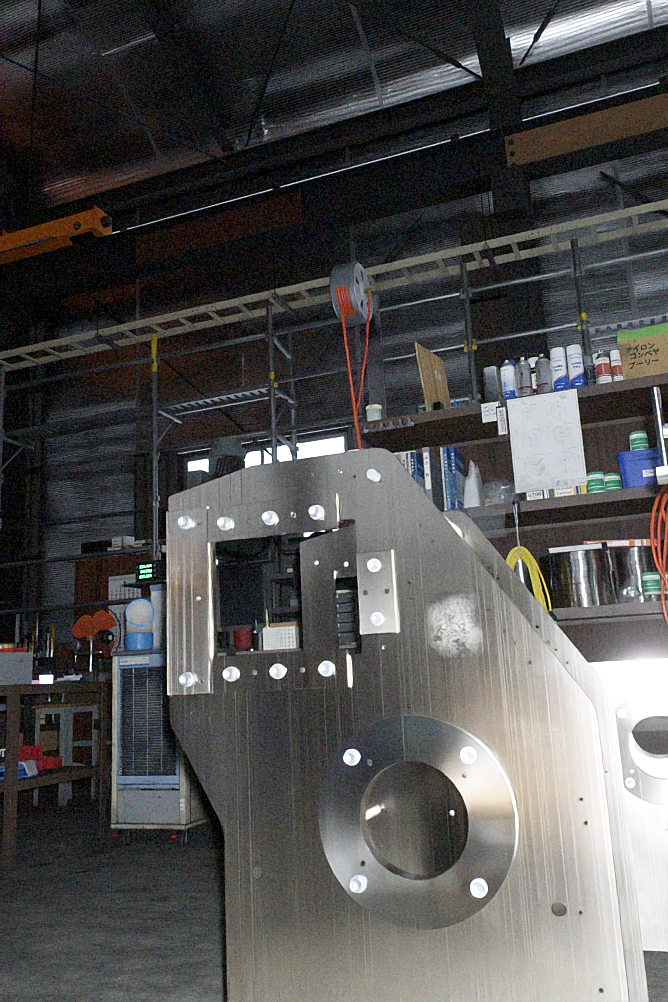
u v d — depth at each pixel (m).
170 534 1.524
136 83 8.346
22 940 2.623
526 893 1.217
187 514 1.519
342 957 1.291
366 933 1.285
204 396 7.235
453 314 7.653
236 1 7.561
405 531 1.382
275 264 8.455
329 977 1.292
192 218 8.232
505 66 7.298
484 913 1.232
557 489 3.659
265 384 7.035
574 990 1.173
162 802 4.041
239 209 8.094
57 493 8.928
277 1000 1.313
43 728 6.097
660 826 2.287
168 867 3.589
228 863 1.382
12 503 9.044
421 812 1.908
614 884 1.180
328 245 8.269
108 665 6.374
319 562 2.108
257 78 8.187
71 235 8.709
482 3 6.944
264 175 8.705
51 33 7.934
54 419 9.128
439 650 1.326
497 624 1.302
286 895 1.339
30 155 8.919
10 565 7.564
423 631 1.341
